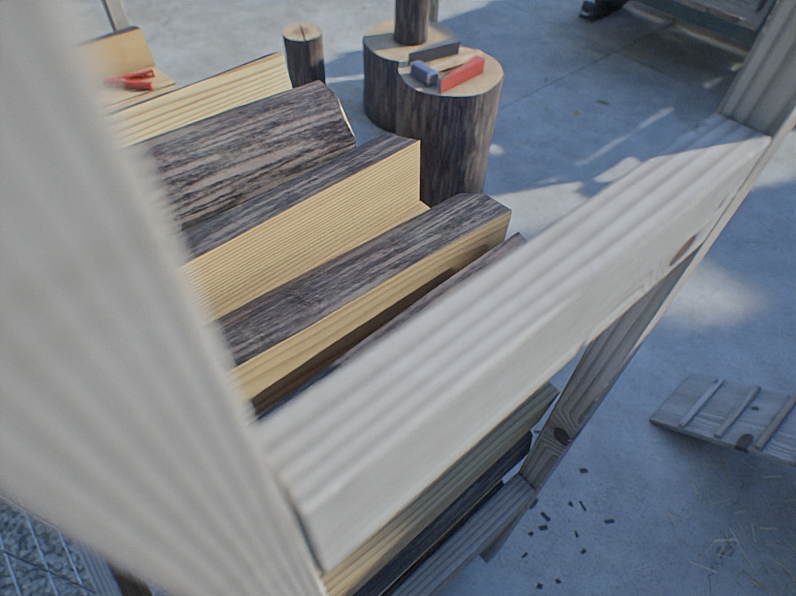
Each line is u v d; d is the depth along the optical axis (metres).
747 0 2.131
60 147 0.052
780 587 1.248
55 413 0.072
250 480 0.125
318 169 0.630
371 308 0.513
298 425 0.186
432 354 0.207
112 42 1.229
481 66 1.632
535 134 2.433
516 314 0.221
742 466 1.437
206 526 0.125
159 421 0.089
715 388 1.501
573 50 2.984
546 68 2.839
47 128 0.050
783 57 0.291
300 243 0.590
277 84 0.793
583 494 1.375
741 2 2.150
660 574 1.258
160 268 0.069
